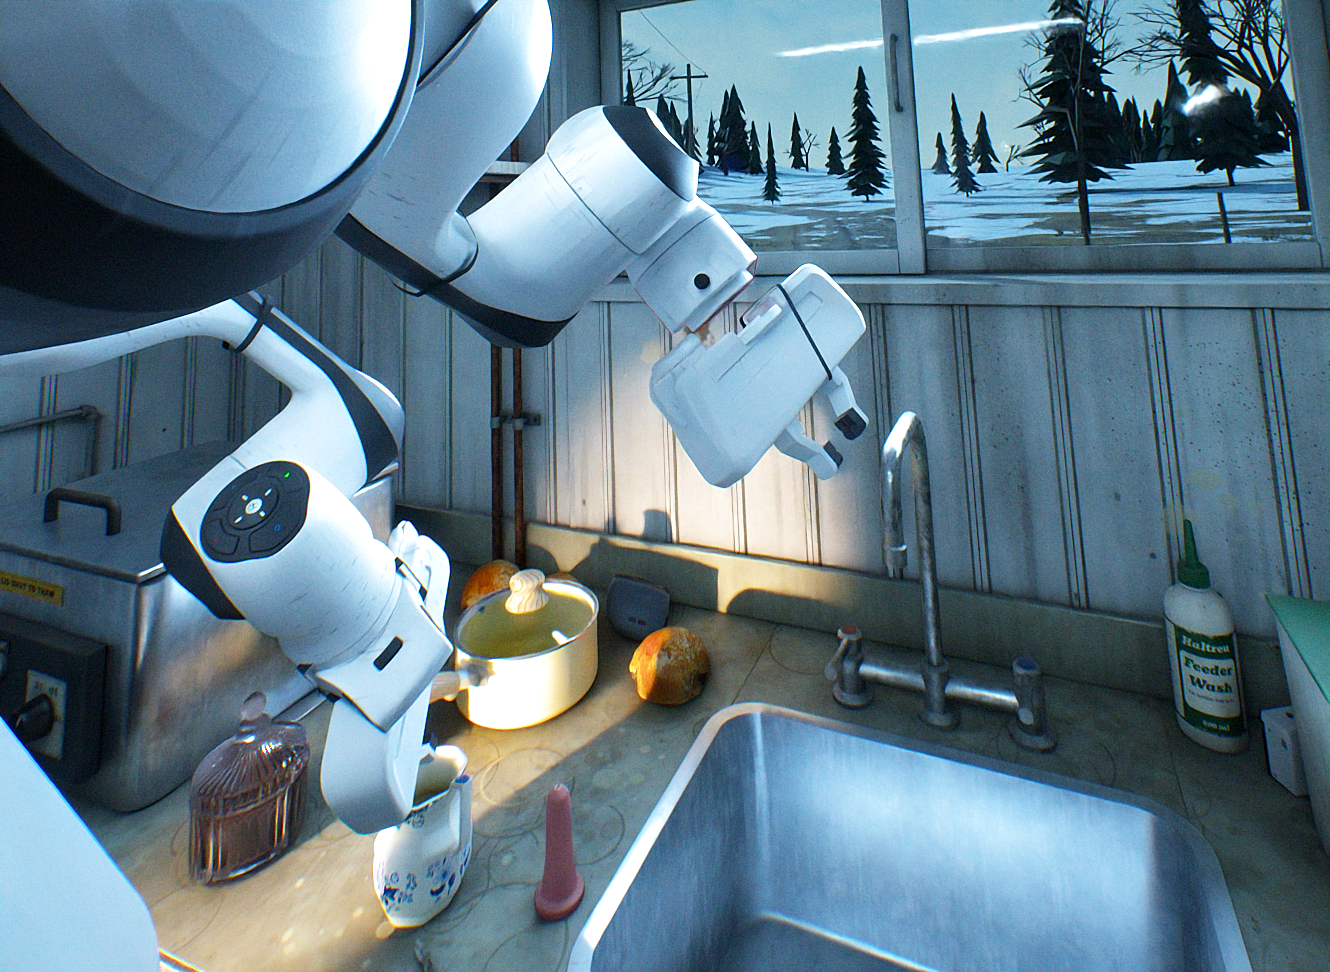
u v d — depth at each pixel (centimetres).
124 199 7.9
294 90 9.4
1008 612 96.3
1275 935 61.1
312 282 156.2
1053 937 74.5
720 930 80.5
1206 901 64.1
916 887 79.8
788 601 107.8
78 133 7.5
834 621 105.0
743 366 51.0
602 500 124.0
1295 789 74.3
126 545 87.5
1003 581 98.8
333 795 52.9
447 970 60.8
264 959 62.6
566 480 127.1
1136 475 93.9
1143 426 94.0
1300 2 102.6
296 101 9.5
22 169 7.1
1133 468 94.1
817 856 84.1
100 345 50.3
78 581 85.0
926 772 81.0
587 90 139.9
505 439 132.9
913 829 80.7
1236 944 60.2
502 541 128.6
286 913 66.5
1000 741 83.1
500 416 129.6
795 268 124.9
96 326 8.8
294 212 10.2
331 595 51.0
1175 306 93.0
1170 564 91.5
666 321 54.0
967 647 97.9
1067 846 75.1
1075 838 74.9
